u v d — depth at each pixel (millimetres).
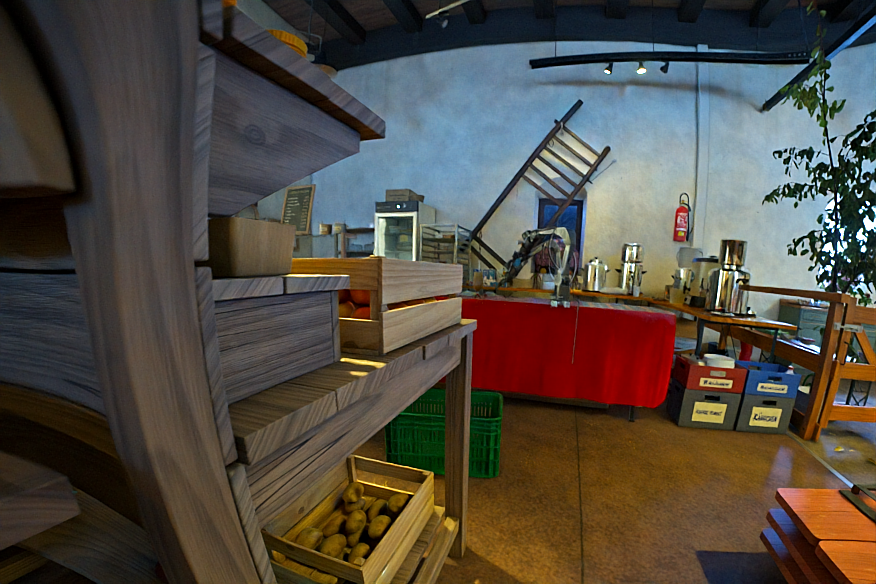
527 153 4271
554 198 4212
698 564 1039
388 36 4127
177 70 155
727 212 3866
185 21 153
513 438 1990
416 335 639
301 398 343
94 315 160
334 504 993
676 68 3600
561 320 2214
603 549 1144
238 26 181
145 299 167
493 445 1559
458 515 1052
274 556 718
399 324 568
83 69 122
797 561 709
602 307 2185
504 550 1140
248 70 219
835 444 1841
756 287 2759
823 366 1818
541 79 4010
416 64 4292
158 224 168
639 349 2122
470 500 1412
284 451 321
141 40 137
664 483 1550
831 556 603
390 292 527
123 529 738
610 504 1402
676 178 3924
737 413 2125
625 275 3939
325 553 726
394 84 4415
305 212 2427
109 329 158
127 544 694
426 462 1659
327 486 957
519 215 4476
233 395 312
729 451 1844
